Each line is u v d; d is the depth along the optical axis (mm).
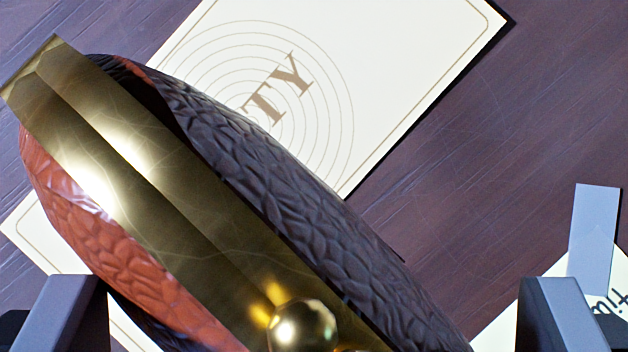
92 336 153
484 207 337
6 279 346
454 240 338
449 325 165
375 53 336
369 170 337
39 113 152
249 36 338
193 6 340
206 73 340
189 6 340
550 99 335
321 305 135
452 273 338
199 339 150
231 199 141
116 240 146
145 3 341
